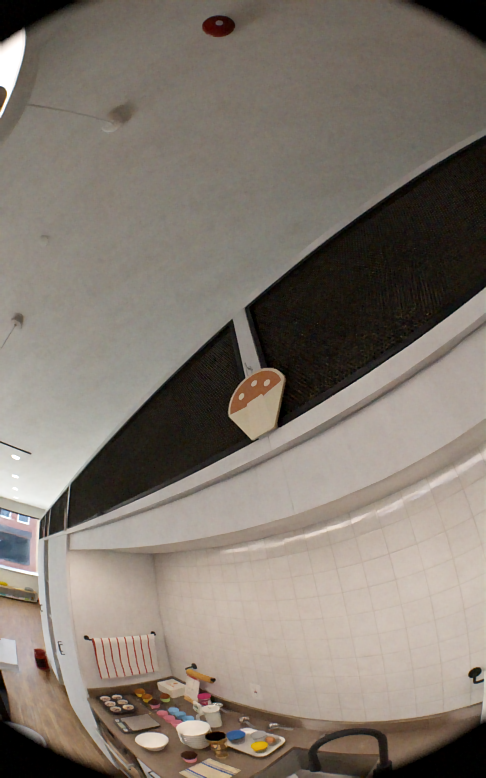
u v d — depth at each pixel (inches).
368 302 14.60
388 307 13.42
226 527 16.28
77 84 16.86
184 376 27.65
